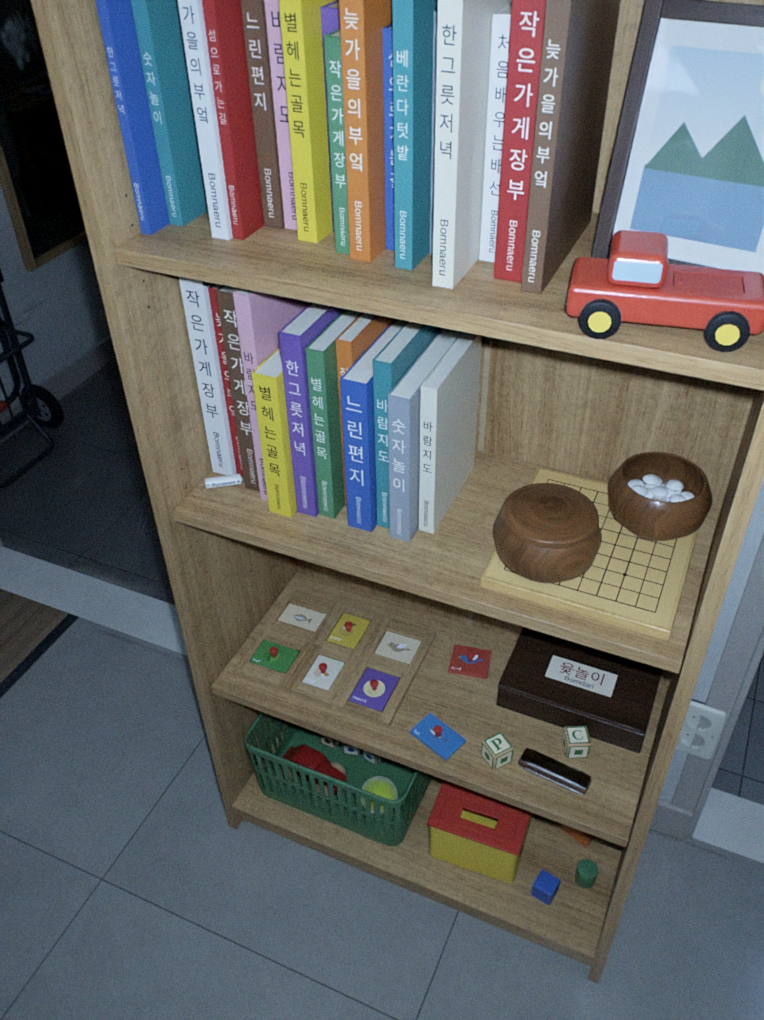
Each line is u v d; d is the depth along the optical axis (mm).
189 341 1105
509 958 1454
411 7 731
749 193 798
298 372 1012
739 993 1407
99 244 919
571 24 694
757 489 773
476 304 821
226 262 901
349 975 1438
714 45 772
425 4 751
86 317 2831
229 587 1371
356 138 821
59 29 796
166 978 1439
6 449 2592
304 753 1597
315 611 1510
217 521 1145
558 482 1170
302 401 1036
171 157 927
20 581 2162
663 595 1006
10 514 2361
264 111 890
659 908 1514
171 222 978
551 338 784
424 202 863
